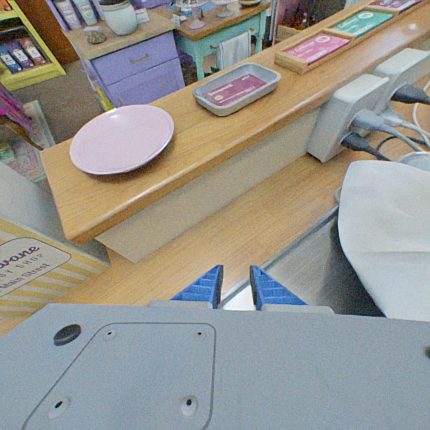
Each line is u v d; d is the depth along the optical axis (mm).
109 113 264
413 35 316
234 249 306
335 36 324
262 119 254
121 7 1119
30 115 2409
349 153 384
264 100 276
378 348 52
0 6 2434
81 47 1174
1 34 2667
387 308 103
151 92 1456
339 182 351
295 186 356
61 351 53
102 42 1187
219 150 233
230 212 342
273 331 57
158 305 84
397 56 311
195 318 63
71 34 1301
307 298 160
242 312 65
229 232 323
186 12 1417
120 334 58
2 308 253
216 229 328
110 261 318
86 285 301
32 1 2659
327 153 347
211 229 329
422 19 338
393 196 179
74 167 243
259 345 53
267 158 322
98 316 65
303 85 284
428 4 361
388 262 128
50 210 242
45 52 2956
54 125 2262
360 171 215
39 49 2895
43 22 2799
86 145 244
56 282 271
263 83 288
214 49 1369
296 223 318
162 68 1389
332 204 329
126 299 284
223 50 1349
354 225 176
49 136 2146
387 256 135
